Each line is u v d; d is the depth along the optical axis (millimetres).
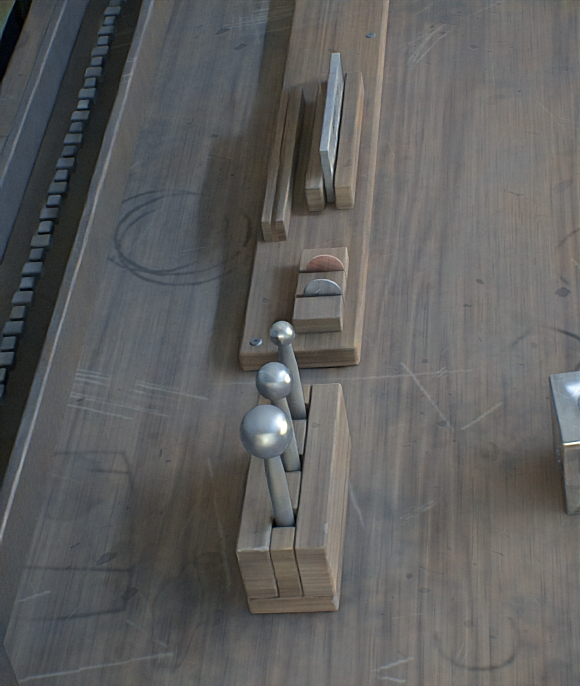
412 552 924
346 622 893
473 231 1130
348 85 1220
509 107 1234
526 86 1252
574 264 1089
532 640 867
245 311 1077
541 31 1306
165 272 1145
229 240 1162
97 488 997
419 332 1061
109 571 945
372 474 973
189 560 943
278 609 902
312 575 882
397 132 1231
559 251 1101
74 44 1168
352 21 1327
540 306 1063
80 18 1187
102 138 1074
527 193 1153
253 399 1036
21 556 805
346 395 1026
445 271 1103
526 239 1116
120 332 1103
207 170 1230
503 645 868
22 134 1043
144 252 1165
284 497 873
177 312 1111
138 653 898
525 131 1209
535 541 917
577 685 843
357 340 1041
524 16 1326
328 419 939
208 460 1001
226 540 950
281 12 1386
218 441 1012
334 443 924
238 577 928
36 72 1089
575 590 888
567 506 923
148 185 1226
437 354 1043
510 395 1006
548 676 849
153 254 1162
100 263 971
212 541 951
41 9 1447
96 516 979
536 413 991
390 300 1088
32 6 1454
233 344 1078
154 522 969
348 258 1101
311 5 1355
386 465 977
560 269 1087
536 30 1308
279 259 1111
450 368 1031
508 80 1261
